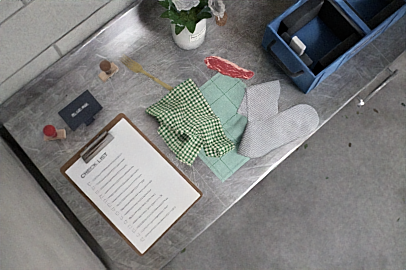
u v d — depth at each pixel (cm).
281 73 142.3
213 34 144.9
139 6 139.7
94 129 137.8
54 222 120.6
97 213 132.4
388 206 217.7
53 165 135.2
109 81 141.1
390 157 222.9
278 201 217.6
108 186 133.6
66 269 97.6
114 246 130.4
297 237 214.1
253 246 212.9
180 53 143.4
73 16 123.1
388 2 145.9
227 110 139.4
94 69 141.9
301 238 214.0
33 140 136.8
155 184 133.9
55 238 109.0
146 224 131.4
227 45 144.2
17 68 123.6
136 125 138.2
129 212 132.1
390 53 144.2
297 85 141.2
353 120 226.7
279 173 220.5
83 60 141.3
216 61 141.8
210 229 214.4
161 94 140.4
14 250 78.0
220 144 134.6
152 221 131.6
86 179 134.0
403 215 216.9
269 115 138.4
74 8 120.7
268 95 139.5
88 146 135.0
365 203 217.9
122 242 130.7
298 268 211.0
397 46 144.8
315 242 213.7
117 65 142.3
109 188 133.5
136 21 145.6
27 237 90.0
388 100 229.2
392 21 137.7
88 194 133.0
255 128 136.1
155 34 144.7
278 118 138.2
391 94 229.9
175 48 143.7
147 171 134.7
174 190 133.6
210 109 139.1
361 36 133.3
